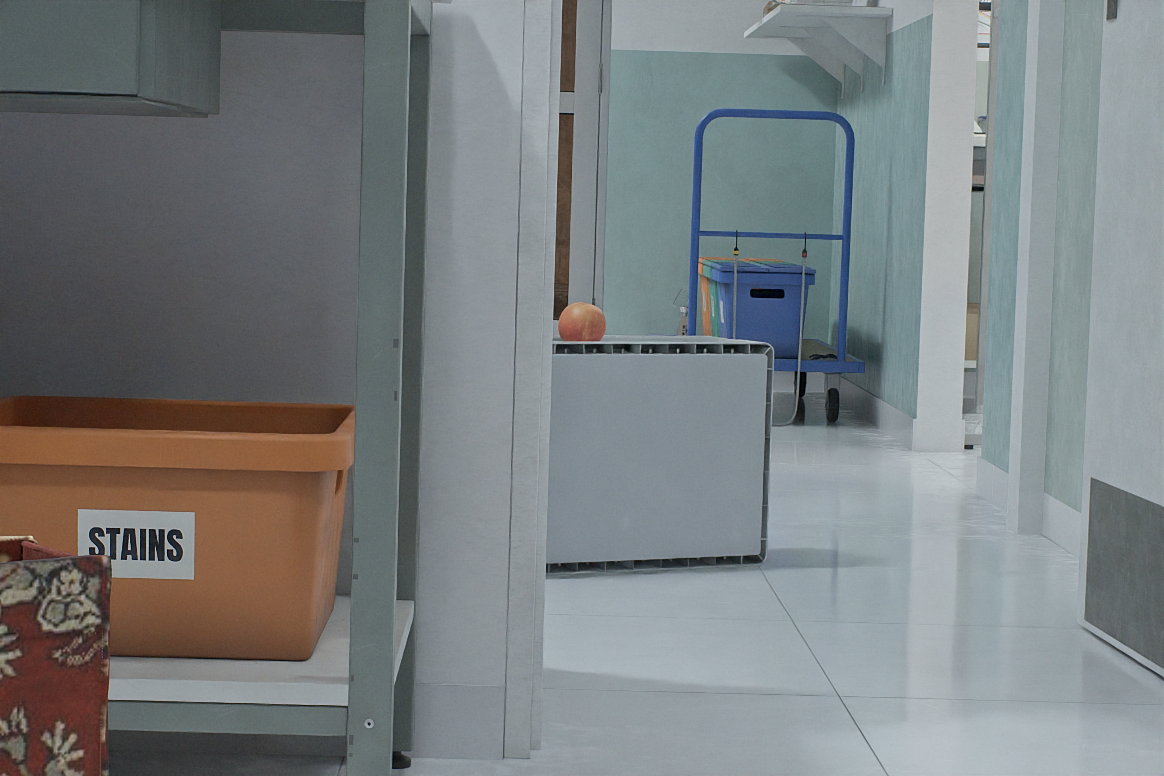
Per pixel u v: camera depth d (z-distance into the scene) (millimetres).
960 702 3416
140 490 2474
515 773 2915
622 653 3708
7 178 2932
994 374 5808
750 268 7675
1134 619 3741
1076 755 3104
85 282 2942
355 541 2384
